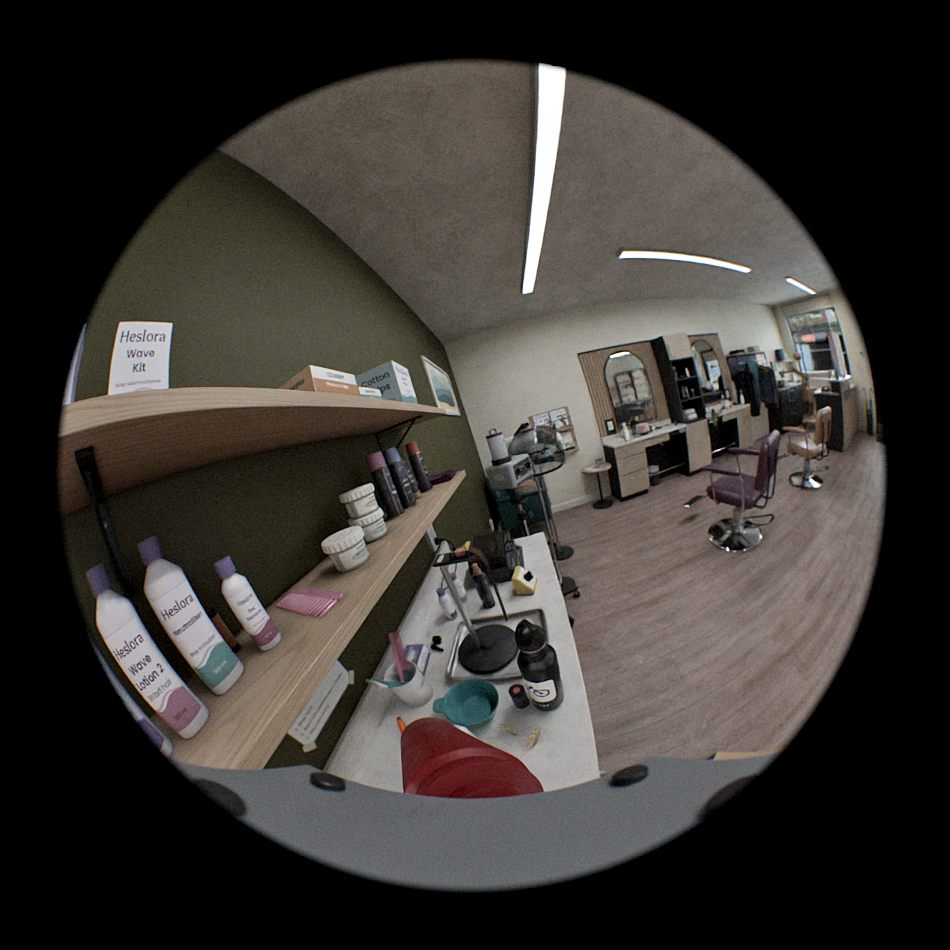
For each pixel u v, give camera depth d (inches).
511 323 117.29
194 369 9.11
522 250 54.58
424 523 22.61
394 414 25.52
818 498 27.80
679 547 65.56
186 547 7.63
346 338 32.01
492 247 51.29
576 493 132.94
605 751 20.78
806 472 37.94
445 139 13.44
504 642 23.25
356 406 16.33
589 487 131.14
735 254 31.71
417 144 13.60
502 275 68.25
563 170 21.67
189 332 7.93
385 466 26.11
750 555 41.30
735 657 21.46
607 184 23.58
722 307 86.37
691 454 103.46
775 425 88.67
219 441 8.60
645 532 83.68
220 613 8.41
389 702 18.08
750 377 80.77
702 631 33.79
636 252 51.55
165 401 3.51
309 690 6.01
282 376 18.91
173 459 6.27
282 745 6.32
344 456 27.12
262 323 15.91
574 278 75.96
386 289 54.35
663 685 28.16
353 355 33.43
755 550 41.10
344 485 25.87
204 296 8.34
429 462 55.91
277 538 15.41
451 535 56.48
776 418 85.89
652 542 75.89
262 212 10.91
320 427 17.41
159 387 4.33
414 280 59.07
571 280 77.61
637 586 60.23
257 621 7.67
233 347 12.75
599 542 91.65
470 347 123.25
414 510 27.62
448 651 24.73
